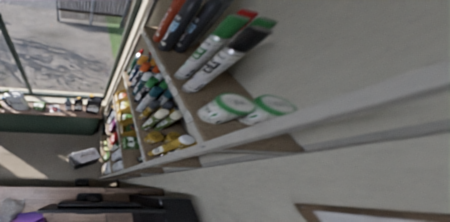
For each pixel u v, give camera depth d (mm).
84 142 2150
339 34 343
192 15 492
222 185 590
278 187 430
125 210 490
